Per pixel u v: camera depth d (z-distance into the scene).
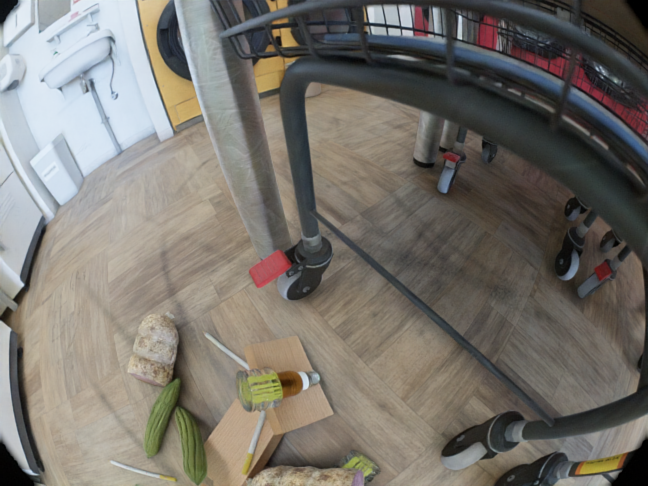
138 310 0.424
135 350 0.280
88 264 0.524
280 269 0.336
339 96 1.299
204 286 0.468
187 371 0.341
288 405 0.266
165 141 1.111
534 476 0.089
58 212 0.806
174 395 0.284
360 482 0.167
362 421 0.284
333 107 1.149
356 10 0.058
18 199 0.451
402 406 0.293
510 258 0.456
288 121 0.209
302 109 0.205
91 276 0.490
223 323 0.410
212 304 0.439
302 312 0.422
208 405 0.301
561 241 0.465
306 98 1.307
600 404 0.137
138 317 0.412
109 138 1.075
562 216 0.531
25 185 0.534
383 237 0.530
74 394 0.243
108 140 1.077
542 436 0.093
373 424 0.278
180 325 0.405
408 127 0.940
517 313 0.364
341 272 0.476
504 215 0.552
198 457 0.172
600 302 0.307
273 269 0.338
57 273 0.498
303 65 0.144
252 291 0.457
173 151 0.982
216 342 0.376
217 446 0.219
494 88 0.052
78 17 0.341
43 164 0.624
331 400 0.312
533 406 0.112
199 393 0.314
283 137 0.920
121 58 0.812
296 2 0.071
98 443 0.181
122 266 0.514
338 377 0.338
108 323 0.394
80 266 0.519
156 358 0.288
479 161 0.745
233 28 0.112
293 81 0.166
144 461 0.194
